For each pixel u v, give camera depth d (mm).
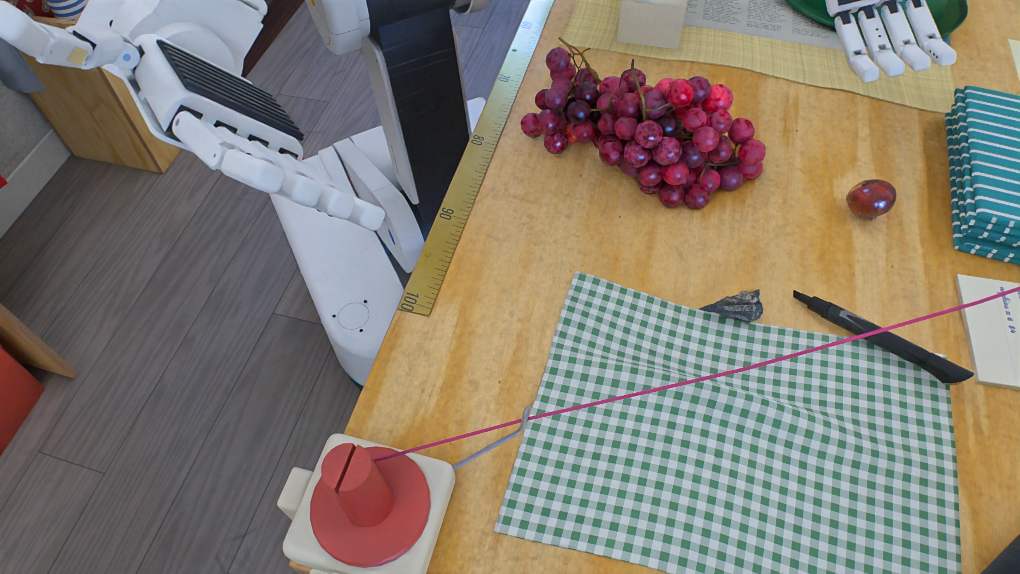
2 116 1742
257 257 1745
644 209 629
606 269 591
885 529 459
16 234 1811
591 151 673
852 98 712
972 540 453
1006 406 509
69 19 1557
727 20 790
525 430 507
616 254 600
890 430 500
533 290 580
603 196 639
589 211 629
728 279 582
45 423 1491
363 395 528
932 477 477
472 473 491
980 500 469
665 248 603
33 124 1844
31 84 1357
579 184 648
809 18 791
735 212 625
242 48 422
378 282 1228
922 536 455
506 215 628
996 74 733
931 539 454
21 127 1807
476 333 557
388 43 854
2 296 1693
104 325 1637
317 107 2069
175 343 1604
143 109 340
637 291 576
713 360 538
